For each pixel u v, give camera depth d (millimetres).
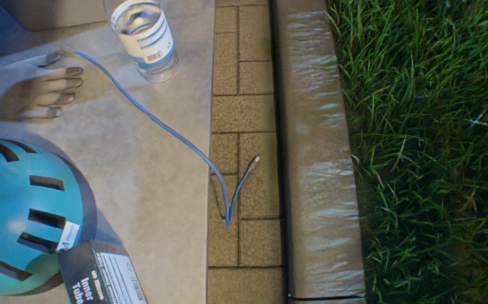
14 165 322
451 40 662
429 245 522
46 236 317
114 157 424
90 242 308
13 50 510
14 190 307
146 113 440
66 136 440
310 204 571
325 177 587
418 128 577
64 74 463
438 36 692
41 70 478
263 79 787
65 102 443
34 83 468
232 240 651
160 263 370
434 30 668
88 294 275
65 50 492
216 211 675
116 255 335
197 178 407
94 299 273
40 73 475
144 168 415
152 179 409
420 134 568
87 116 450
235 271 628
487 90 591
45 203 323
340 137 614
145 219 391
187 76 464
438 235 515
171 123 437
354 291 511
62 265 285
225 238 654
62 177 360
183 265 368
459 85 646
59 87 456
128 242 381
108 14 498
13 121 455
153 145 427
